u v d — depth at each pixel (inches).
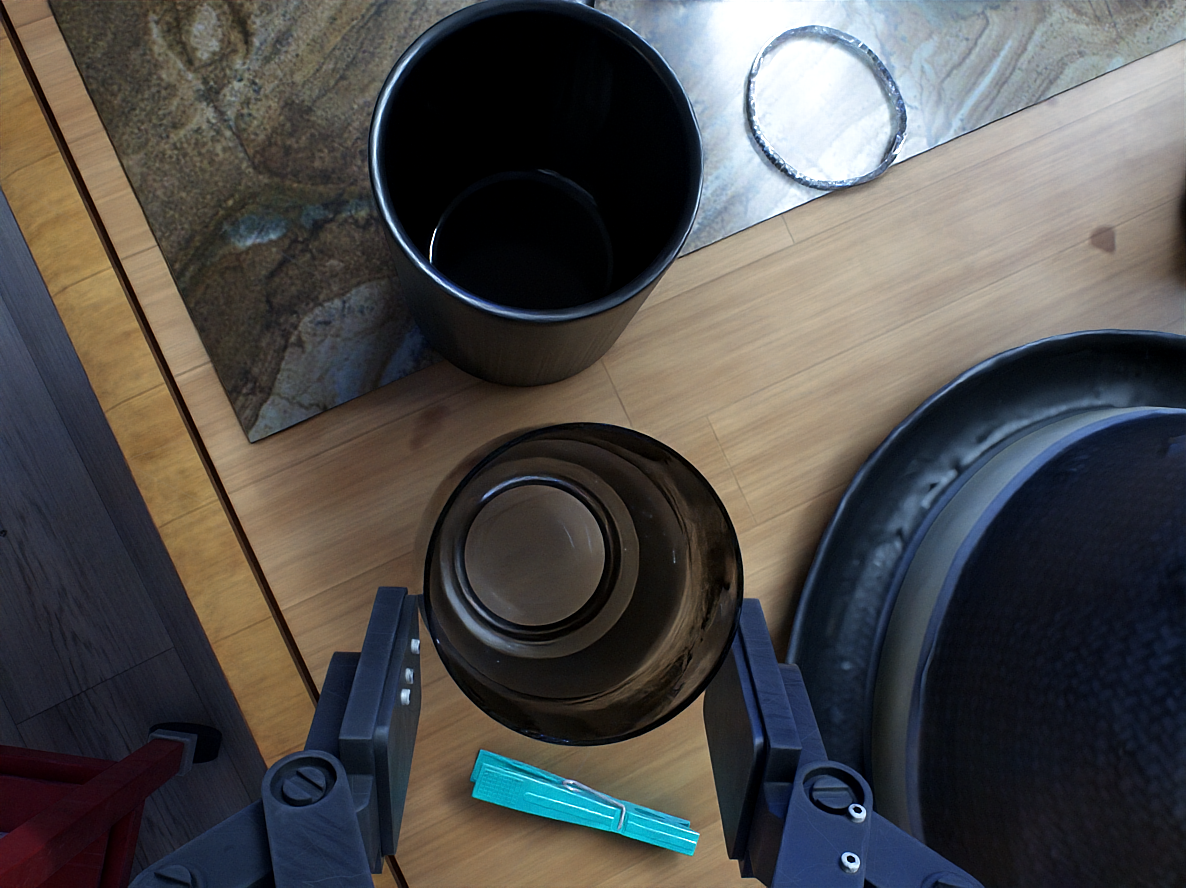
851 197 13.38
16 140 12.14
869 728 12.62
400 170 9.92
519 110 10.99
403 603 6.83
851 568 12.90
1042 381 13.34
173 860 5.20
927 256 13.47
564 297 12.43
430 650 12.25
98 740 39.12
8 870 22.62
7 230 39.94
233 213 12.23
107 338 12.13
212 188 12.21
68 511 39.55
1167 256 13.96
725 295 13.06
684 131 9.00
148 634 39.64
